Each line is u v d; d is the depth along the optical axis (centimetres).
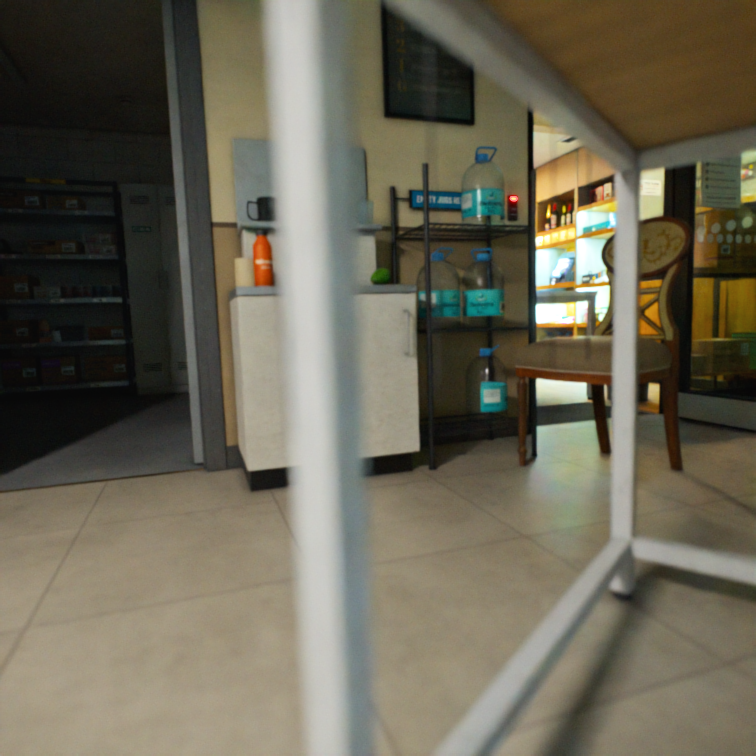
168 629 109.0
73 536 160.3
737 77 72.6
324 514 38.7
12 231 494.6
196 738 79.8
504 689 68.0
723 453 228.0
